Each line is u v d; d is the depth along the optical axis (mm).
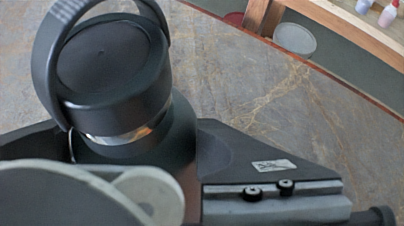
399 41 806
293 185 85
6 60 714
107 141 130
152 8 117
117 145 133
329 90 814
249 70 805
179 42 823
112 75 114
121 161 144
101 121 113
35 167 56
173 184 64
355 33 908
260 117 731
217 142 132
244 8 2123
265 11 1031
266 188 86
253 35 885
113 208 55
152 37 123
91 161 148
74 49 122
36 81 103
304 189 85
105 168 67
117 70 115
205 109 721
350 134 745
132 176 62
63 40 93
